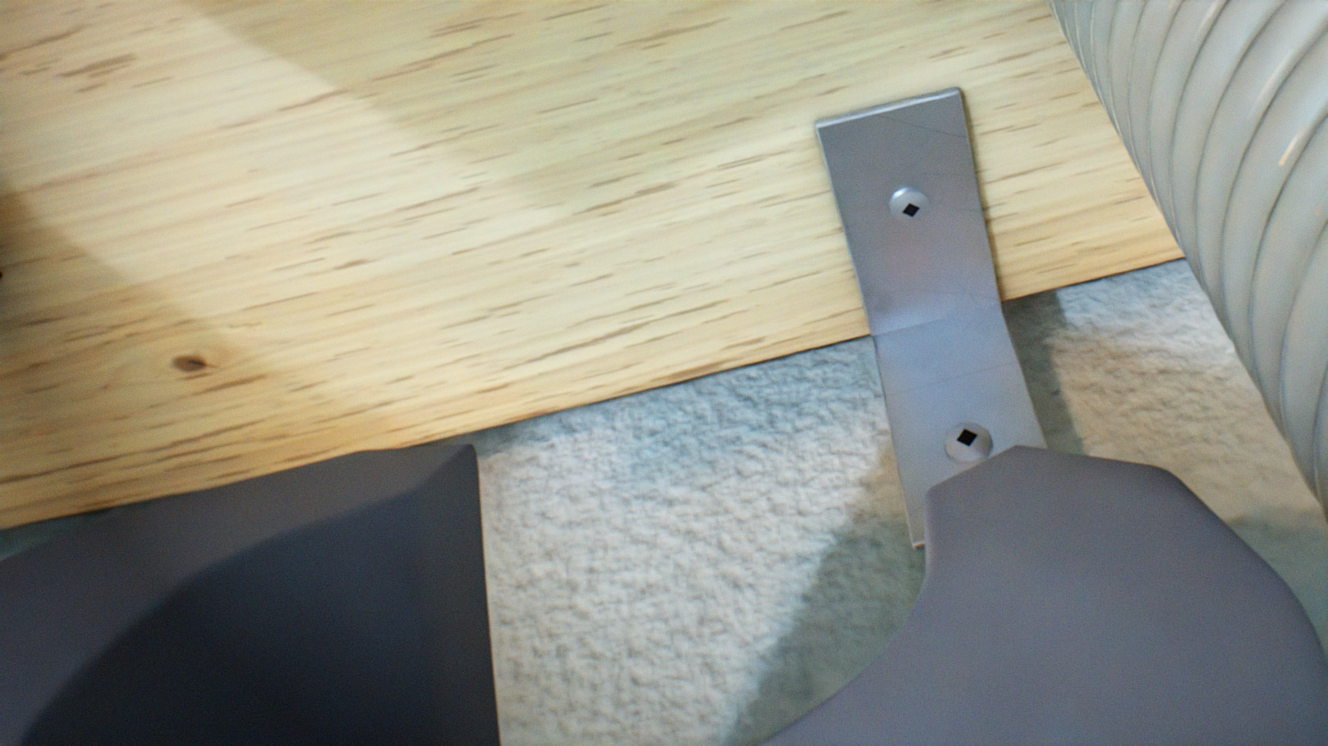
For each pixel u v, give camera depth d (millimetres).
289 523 89
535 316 211
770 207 206
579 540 218
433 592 105
